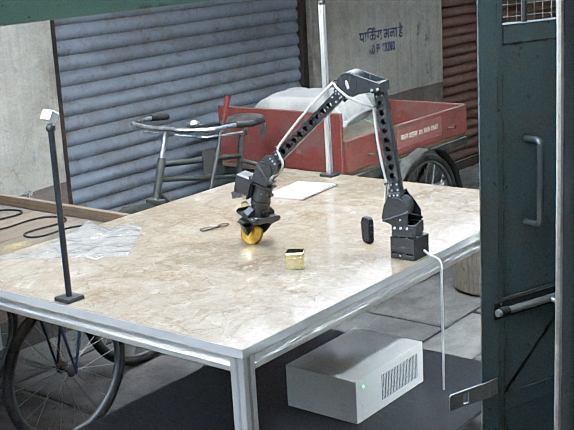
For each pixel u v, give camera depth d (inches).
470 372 160.04
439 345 195.89
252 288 119.20
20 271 130.32
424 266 126.52
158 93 229.22
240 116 207.78
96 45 214.09
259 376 163.02
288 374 150.93
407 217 125.07
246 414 103.87
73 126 211.80
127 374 190.63
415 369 155.68
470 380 157.21
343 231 139.90
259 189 132.61
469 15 331.43
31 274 128.86
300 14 263.22
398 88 298.97
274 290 118.12
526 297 91.99
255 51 253.55
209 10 239.14
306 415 148.84
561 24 61.02
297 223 145.04
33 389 186.17
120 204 224.16
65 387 186.33
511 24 85.91
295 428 145.08
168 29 229.87
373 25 286.00
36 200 178.09
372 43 286.56
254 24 251.38
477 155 343.17
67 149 211.94
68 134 211.69
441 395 152.73
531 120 89.13
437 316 210.50
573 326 66.81
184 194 239.01
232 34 245.95
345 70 278.19
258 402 153.89
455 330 202.72
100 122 217.28
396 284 122.79
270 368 165.82
